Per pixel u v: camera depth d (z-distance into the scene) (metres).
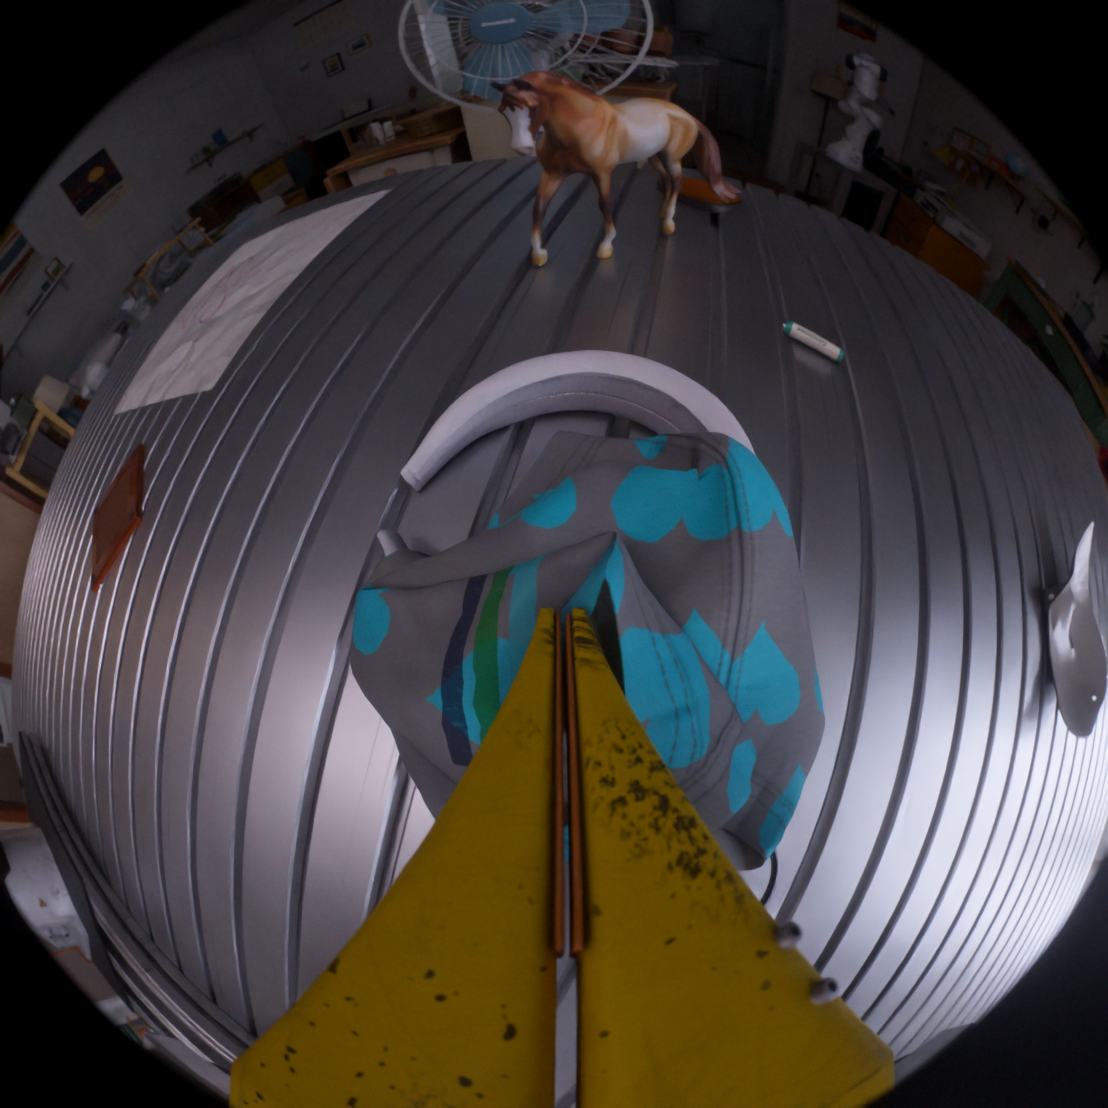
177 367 0.281
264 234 0.395
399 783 0.148
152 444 0.241
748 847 0.106
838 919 0.096
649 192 0.278
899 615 0.141
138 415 0.270
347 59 0.918
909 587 0.144
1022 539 0.136
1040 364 0.190
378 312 0.239
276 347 0.245
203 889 0.120
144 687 0.166
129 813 0.135
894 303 0.213
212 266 0.407
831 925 0.095
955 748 0.114
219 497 0.202
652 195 0.274
